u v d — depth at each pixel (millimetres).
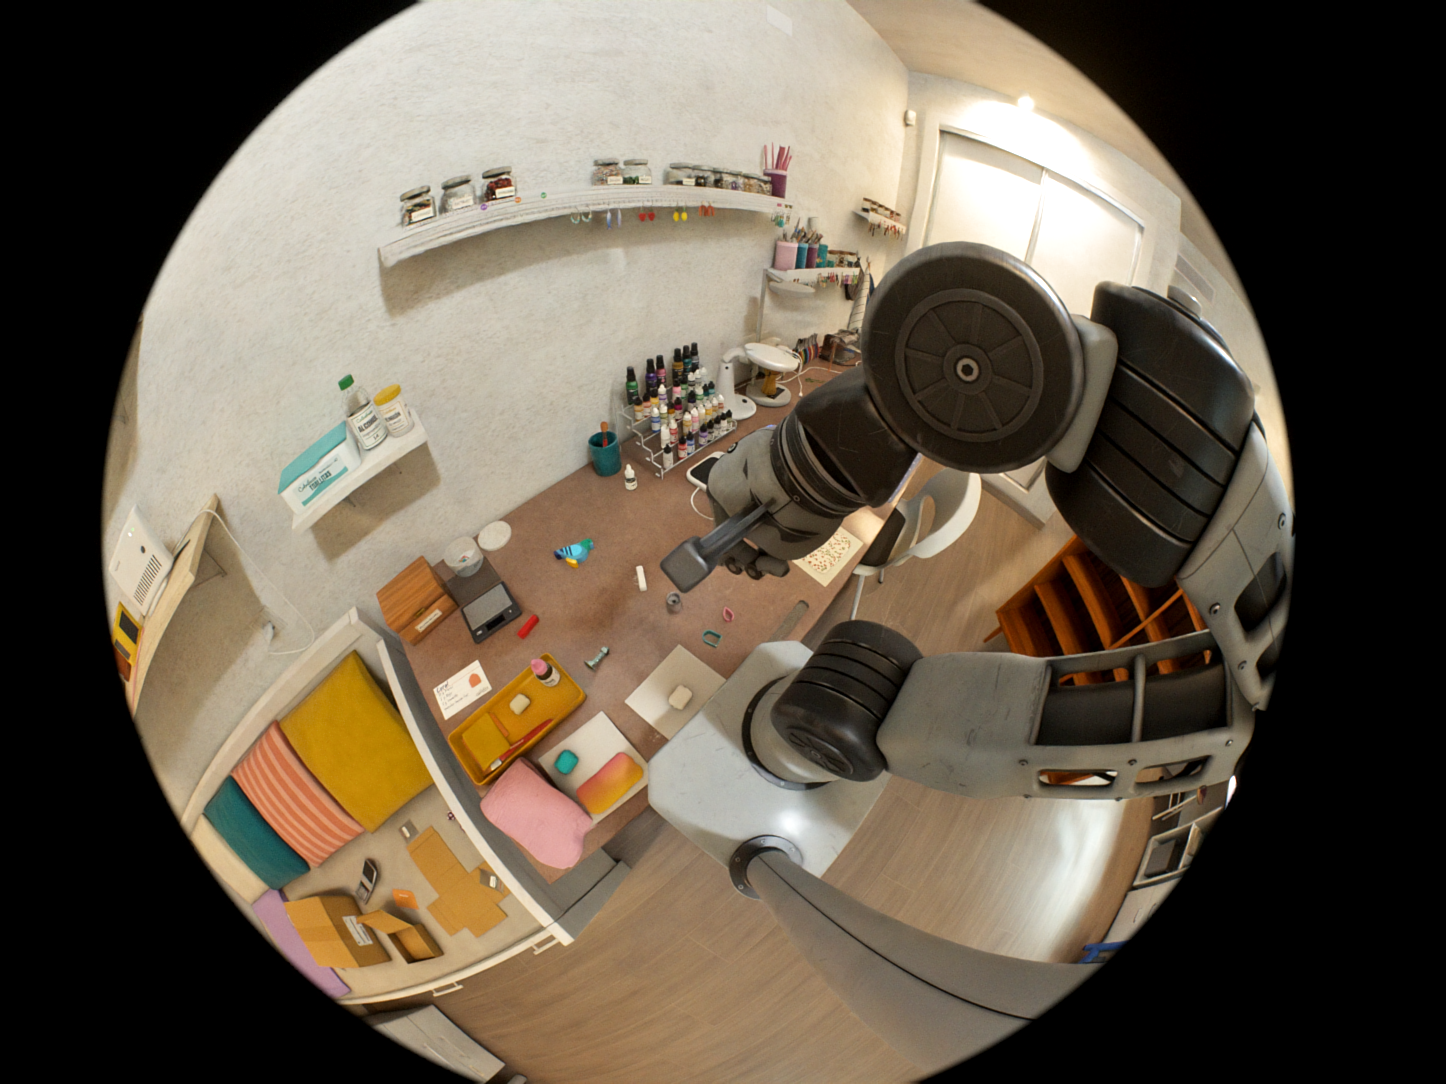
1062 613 990
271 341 238
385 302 389
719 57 363
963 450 89
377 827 484
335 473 395
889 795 989
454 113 216
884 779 362
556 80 270
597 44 224
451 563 745
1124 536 55
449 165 298
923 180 1166
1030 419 68
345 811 445
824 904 129
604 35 207
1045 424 65
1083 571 890
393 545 651
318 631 533
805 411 129
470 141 286
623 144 480
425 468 639
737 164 692
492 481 802
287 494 324
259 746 320
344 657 587
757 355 1017
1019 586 1579
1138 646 90
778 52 389
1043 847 630
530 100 283
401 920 283
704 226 789
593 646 657
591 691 599
